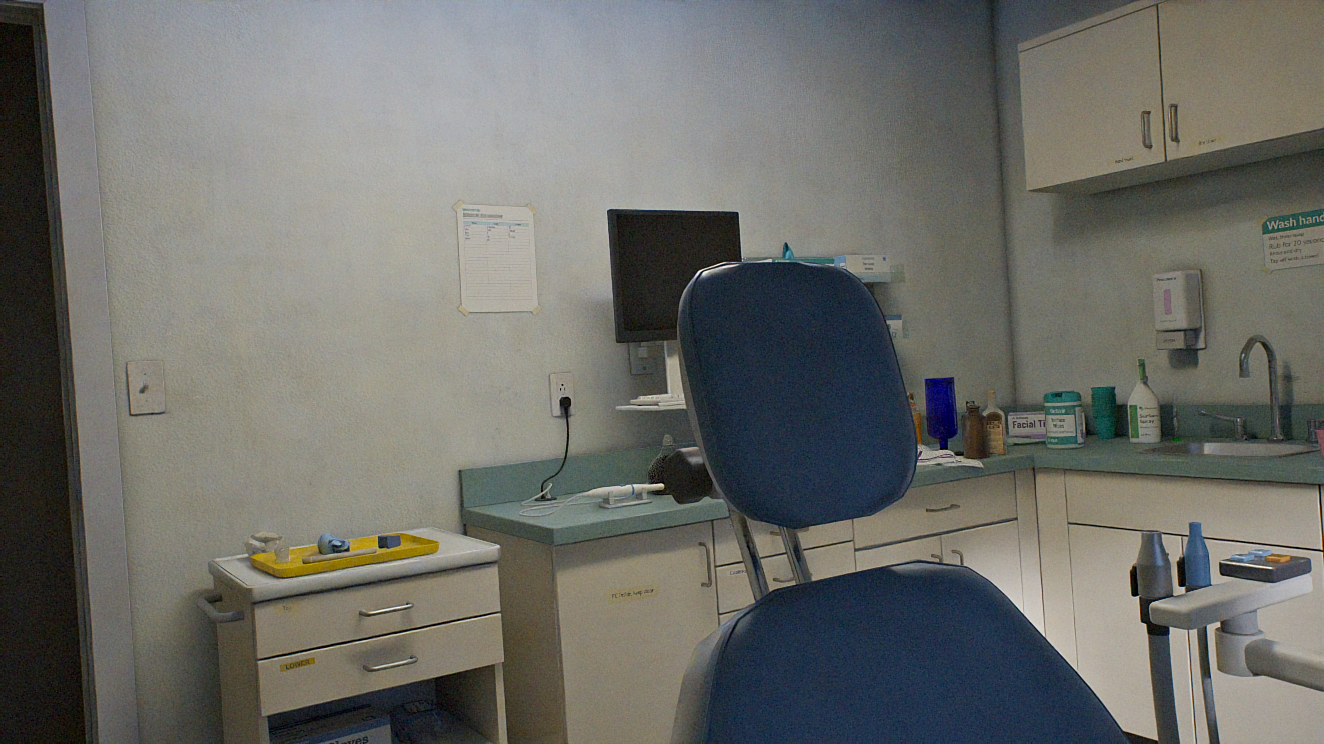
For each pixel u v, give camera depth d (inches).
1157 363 133.34
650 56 120.87
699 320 30.36
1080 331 142.33
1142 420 125.81
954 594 31.43
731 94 126.75
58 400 134.69
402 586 85.15
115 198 91.87
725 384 29.93
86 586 89.95
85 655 91.37
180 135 94.70
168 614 93.20
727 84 126.48
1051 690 31.41
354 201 102.65
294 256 99.56
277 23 99.35
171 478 93.58
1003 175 151.36
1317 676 46.39
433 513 105.99
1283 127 106.98
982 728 29.92
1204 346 127.71
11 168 132.75
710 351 30.12
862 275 130.31
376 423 103.20
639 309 108.36
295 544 98.93
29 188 133.69
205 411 95.16
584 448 115.11
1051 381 146.69
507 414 110.46
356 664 83.08
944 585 31.47
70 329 89.26
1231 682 105.31
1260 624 102.52
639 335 108.30
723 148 125.93
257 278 97.77
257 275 97.78
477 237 109.11
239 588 80.95
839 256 129.76
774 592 29.28
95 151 90.60
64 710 134.25
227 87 96.88
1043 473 122.30
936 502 114.98
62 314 91.12
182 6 95.10
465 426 107.99
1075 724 31.27
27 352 133.09
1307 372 118.50
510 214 111.12
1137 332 135.36
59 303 91.01
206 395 95.23
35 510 133.11
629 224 108.00
